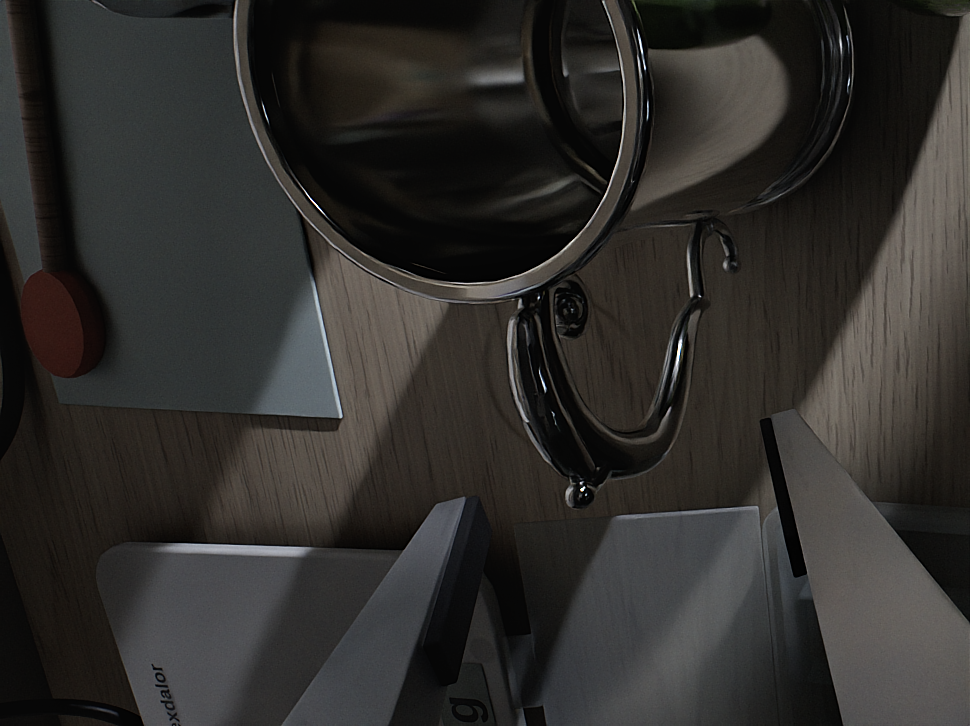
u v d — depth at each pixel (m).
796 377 0.308
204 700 0.378
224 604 0.362
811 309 0.300
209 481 0.372
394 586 0.126
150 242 0.346
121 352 0.363
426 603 0.122
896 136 0.281
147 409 0.369
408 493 0.353
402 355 0.338
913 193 0.284
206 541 0.381
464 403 0.337
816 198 0.291
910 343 0.296
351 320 0.339
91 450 0.381
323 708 0.107
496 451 0.340
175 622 0.370
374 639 0.116
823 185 0.289
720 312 0.307
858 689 0.099
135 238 0.347
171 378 0.361
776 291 0.301
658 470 0.328
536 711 0.367
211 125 0.328
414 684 0.112
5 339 0.368
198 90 0.325
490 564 0.354
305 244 0.333
